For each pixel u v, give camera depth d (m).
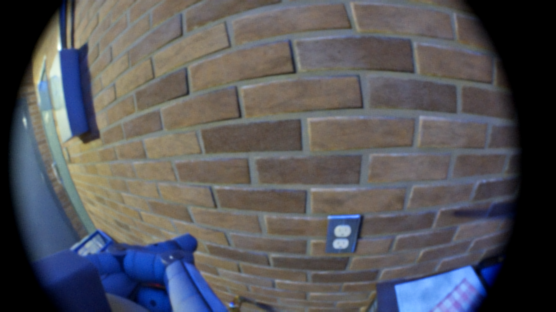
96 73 0.418
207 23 0.280
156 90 0.367
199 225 0.498
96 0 0.302
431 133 0.237
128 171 0.527
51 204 1.229
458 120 0.205
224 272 0.568
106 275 0.051
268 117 0.325
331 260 0.409
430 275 0.336
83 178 0.802
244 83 0.312
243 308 0.692
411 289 0.326
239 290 0.605
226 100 0.331
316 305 0.523
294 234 0.405
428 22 0.163
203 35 0.290
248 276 0.536
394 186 0.299
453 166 0.238
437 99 0.212
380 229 0.338
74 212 1.569
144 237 0.690
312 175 0.341
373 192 0.315
